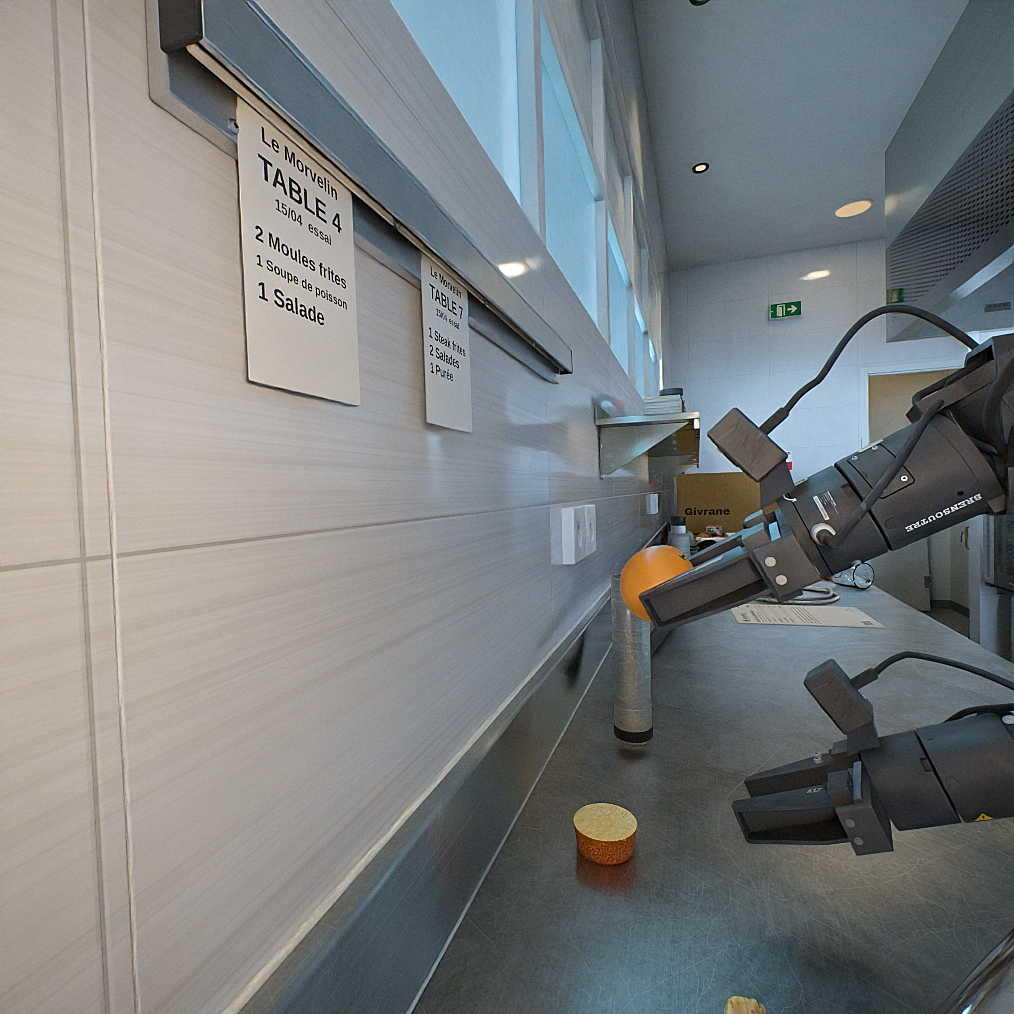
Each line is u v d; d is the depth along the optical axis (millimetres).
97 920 183
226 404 237
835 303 4089
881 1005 328
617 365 1421
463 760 443
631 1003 335
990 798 328
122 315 195
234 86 220
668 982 348
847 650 1024
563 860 466
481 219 526
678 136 2762
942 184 2269
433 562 418
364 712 329
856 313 4047
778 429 4250
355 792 319
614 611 677
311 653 285
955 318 2854
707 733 697
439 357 405
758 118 2644
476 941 384
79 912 177
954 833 486
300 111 241
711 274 4368
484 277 449
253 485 250
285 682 267
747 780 445
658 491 2791
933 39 2202
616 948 375
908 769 352
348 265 301
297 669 275
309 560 285
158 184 209
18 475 164
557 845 486
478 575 502
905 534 286
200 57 205
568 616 841
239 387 244
